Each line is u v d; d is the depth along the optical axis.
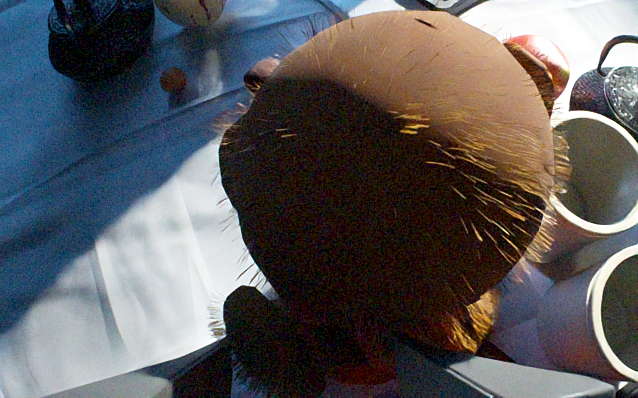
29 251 0.217
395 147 0.076
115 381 0.053
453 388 0.081
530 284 0.333
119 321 0.231
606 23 0.464
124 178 0.262
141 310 0.240
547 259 0.325
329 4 0.354
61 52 0.226
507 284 0.327
